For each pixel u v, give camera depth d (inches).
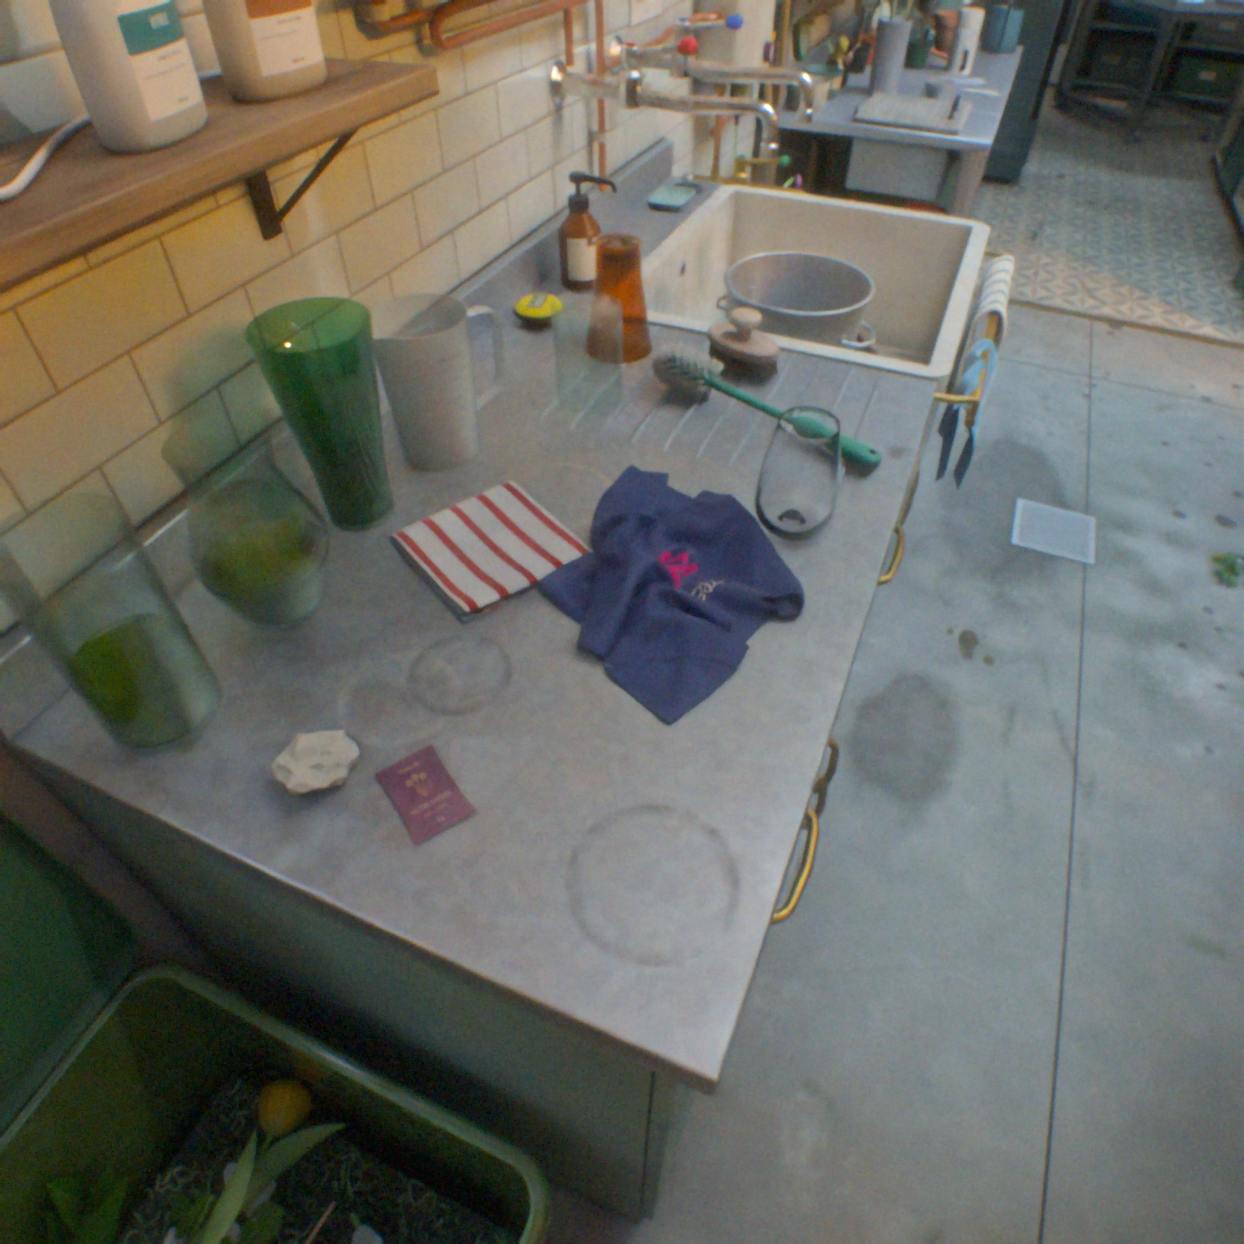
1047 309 128.15
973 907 58.89
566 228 48.04
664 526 32.55
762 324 47.25
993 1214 45.59
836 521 34.40
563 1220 45.71
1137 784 66.09
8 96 21.47
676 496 35.45
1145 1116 48.95
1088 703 72.10
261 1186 31.78
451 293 44.02
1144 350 118.95
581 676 28.45
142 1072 32.73
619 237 55.22
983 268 139.51
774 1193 46.59
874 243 61.93
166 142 20.68
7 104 21.52
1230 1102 49.31
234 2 21.92
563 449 38.21
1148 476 96.39
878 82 90.59
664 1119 24.81
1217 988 54.36
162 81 19.92
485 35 38.39
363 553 33.08
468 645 29.49
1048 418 105.35
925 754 68.41
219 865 25.52
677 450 38.12
